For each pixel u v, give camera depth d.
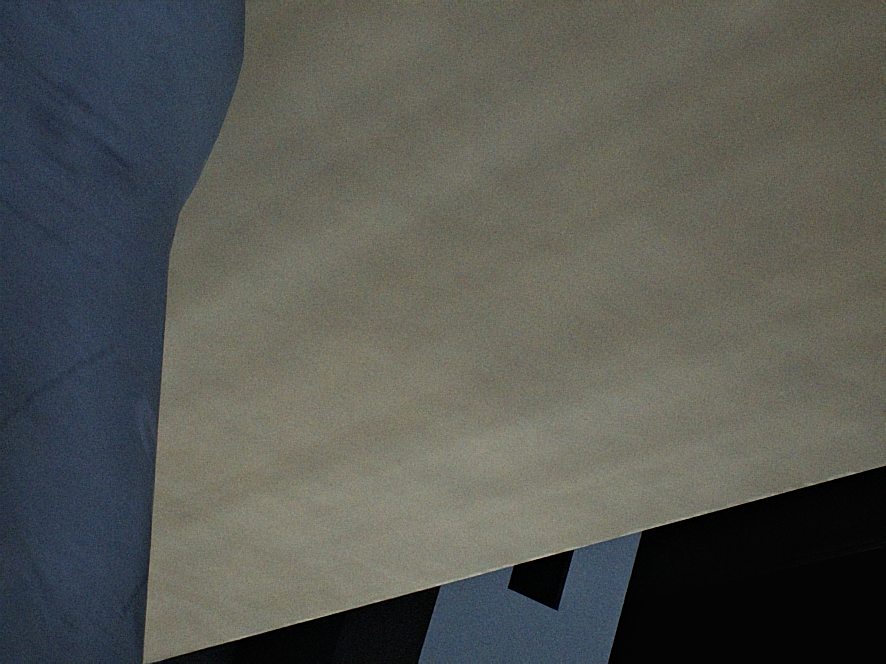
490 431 0.292
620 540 0.477
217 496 0.346
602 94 0.209
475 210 0.237
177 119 0.050
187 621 0.416
